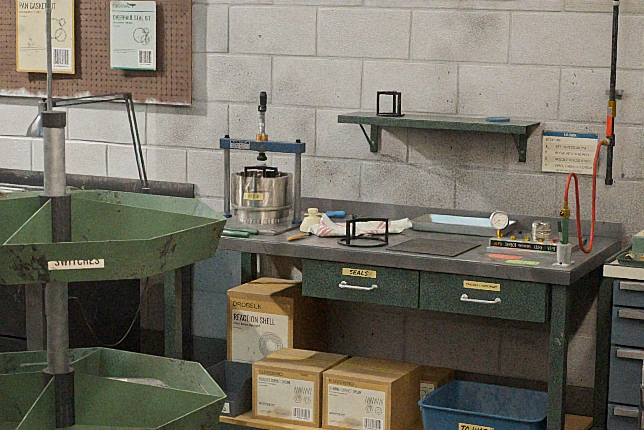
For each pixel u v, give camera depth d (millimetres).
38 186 6595
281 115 6027
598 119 5453
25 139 6607
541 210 5600
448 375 5709
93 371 3609
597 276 5540
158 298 6414
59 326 3258
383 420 5303
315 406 5420
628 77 5383
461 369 5839
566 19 5453
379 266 5167
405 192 5835
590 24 5416
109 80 6329
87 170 6483
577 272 4939
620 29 5370
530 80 5547
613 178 5463
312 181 6007
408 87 5766
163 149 6296
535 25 5507
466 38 5634
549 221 5573
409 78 5759
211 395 3269
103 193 3605
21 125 6606
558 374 4941
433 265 5063
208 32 6120
